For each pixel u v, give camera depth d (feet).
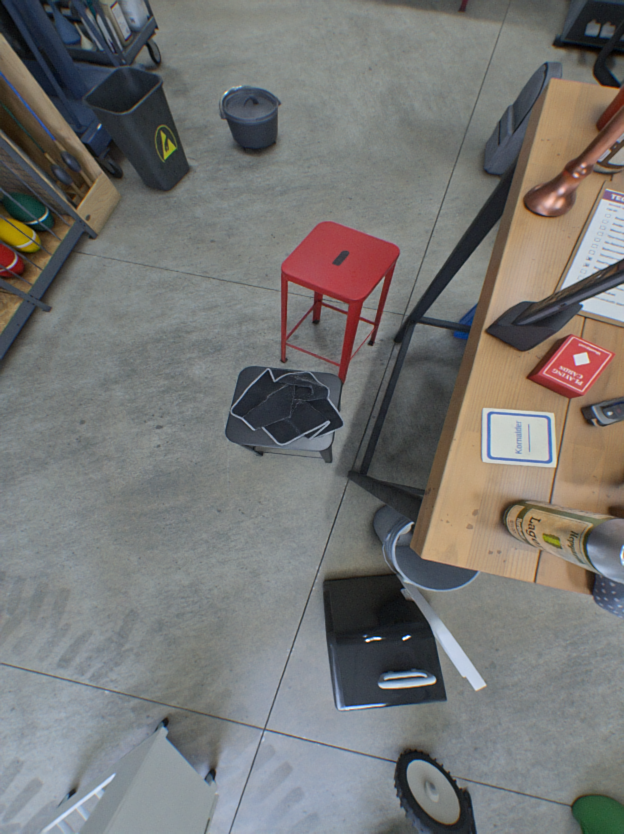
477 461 1.075
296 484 4.072
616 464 1.076
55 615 3.708
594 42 5.758
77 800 3.025
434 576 2.974
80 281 4.729
